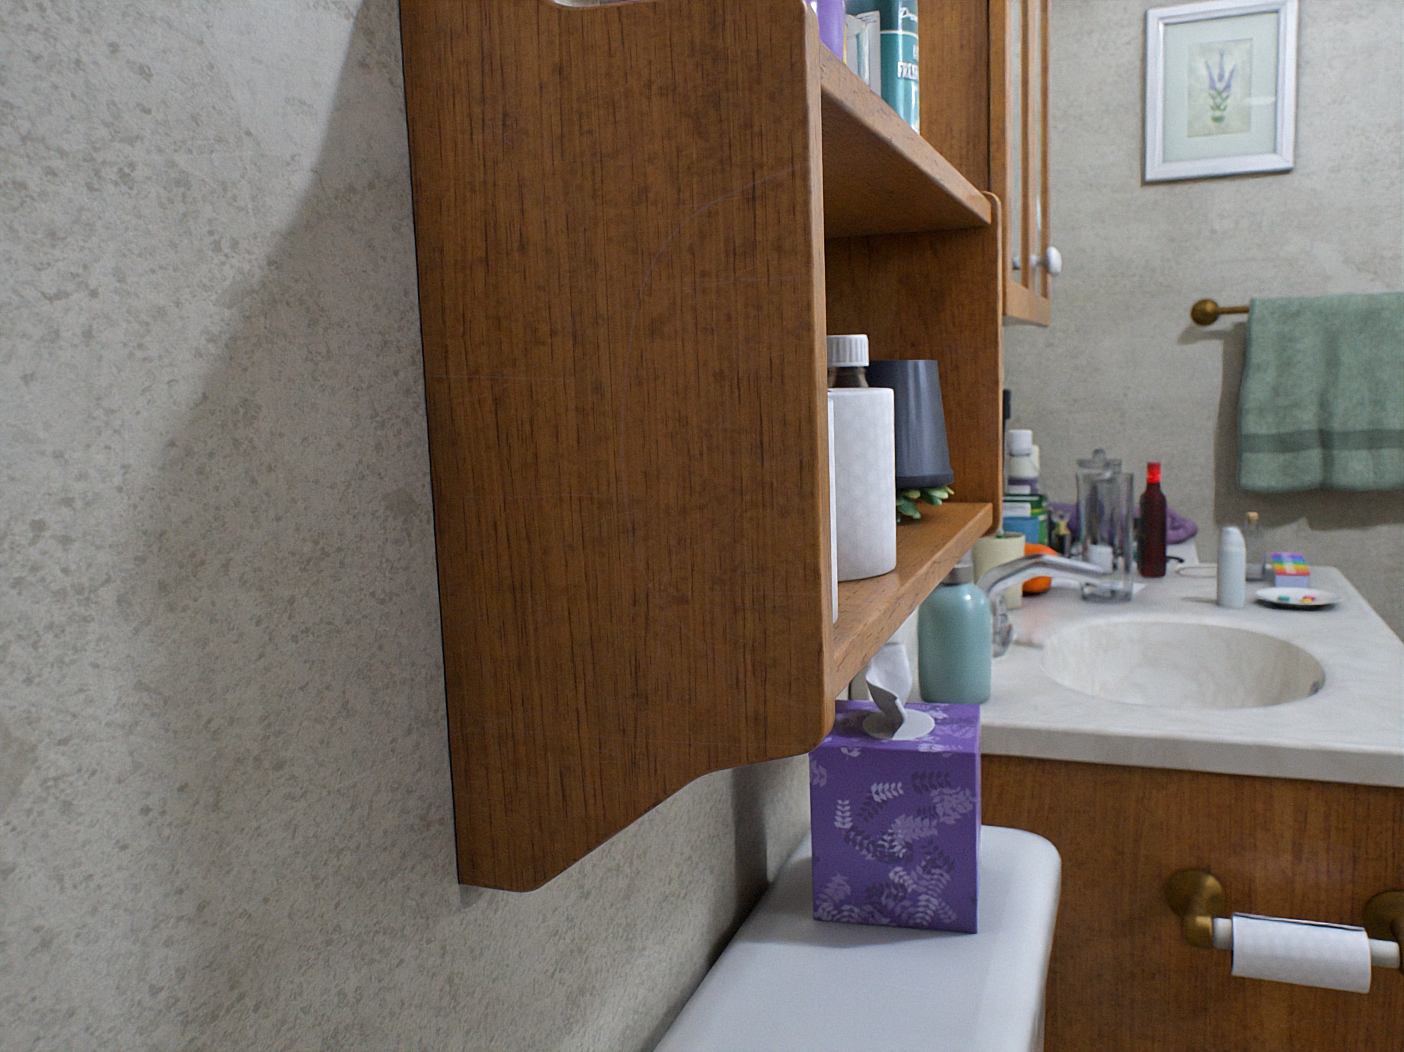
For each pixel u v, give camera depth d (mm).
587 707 467
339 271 424
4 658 301
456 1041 502
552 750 476
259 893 389
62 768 318
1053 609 1604
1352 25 2143
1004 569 1389
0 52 298
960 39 1215
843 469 620
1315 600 1580
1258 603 1593
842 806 794
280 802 398
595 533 455
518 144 445
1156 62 2244
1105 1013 1127
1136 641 1543
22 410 305
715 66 414
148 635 344
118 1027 336
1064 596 1688
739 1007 705
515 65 441
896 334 963
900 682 841
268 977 394
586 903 619
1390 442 2135
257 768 388
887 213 822
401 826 463
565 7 431
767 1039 670
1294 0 2150
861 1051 655
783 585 431
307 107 407
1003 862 893
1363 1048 1048
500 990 537
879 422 632
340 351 425
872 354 972
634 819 467
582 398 450
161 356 348
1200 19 2216
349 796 433
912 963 748
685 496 440
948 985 720
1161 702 1516
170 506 352
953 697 1165
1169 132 2267
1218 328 2289
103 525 329
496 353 460
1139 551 1818
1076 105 2325
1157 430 2353
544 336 452
